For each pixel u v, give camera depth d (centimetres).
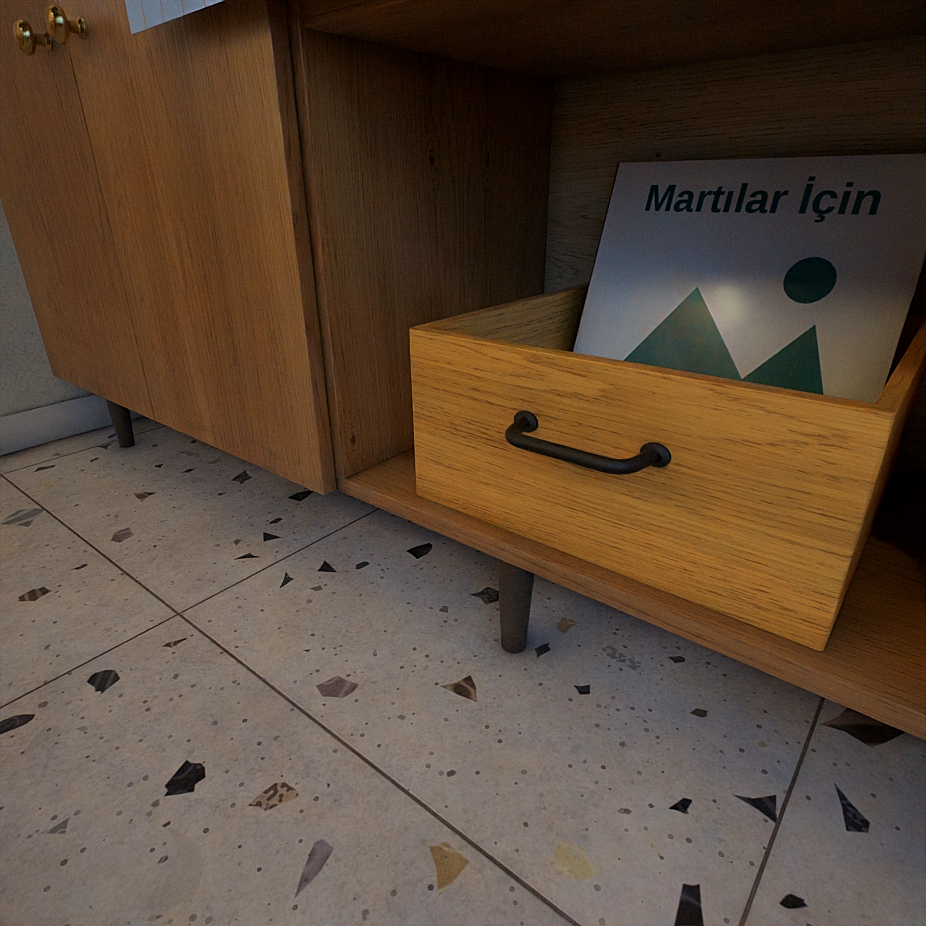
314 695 58.7
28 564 79.8
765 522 40.2
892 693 37.5
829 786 49.3
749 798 48.5
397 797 48.9
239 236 59.8
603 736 54.0
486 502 56.0
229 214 59.6
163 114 61.1
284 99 50.6
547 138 78.1
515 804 48.2
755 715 55.9
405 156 60.7
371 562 79.3
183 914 41.2
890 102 57.1
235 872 43.7
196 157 60.0
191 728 55.3
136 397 88.6
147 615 70.0
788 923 40.3
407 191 62.1
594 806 48.0
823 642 40.5
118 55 62.6
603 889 42.4
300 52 49.6
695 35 53.4
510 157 73.4
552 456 44.2
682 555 45.0
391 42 54.5
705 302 64.7
